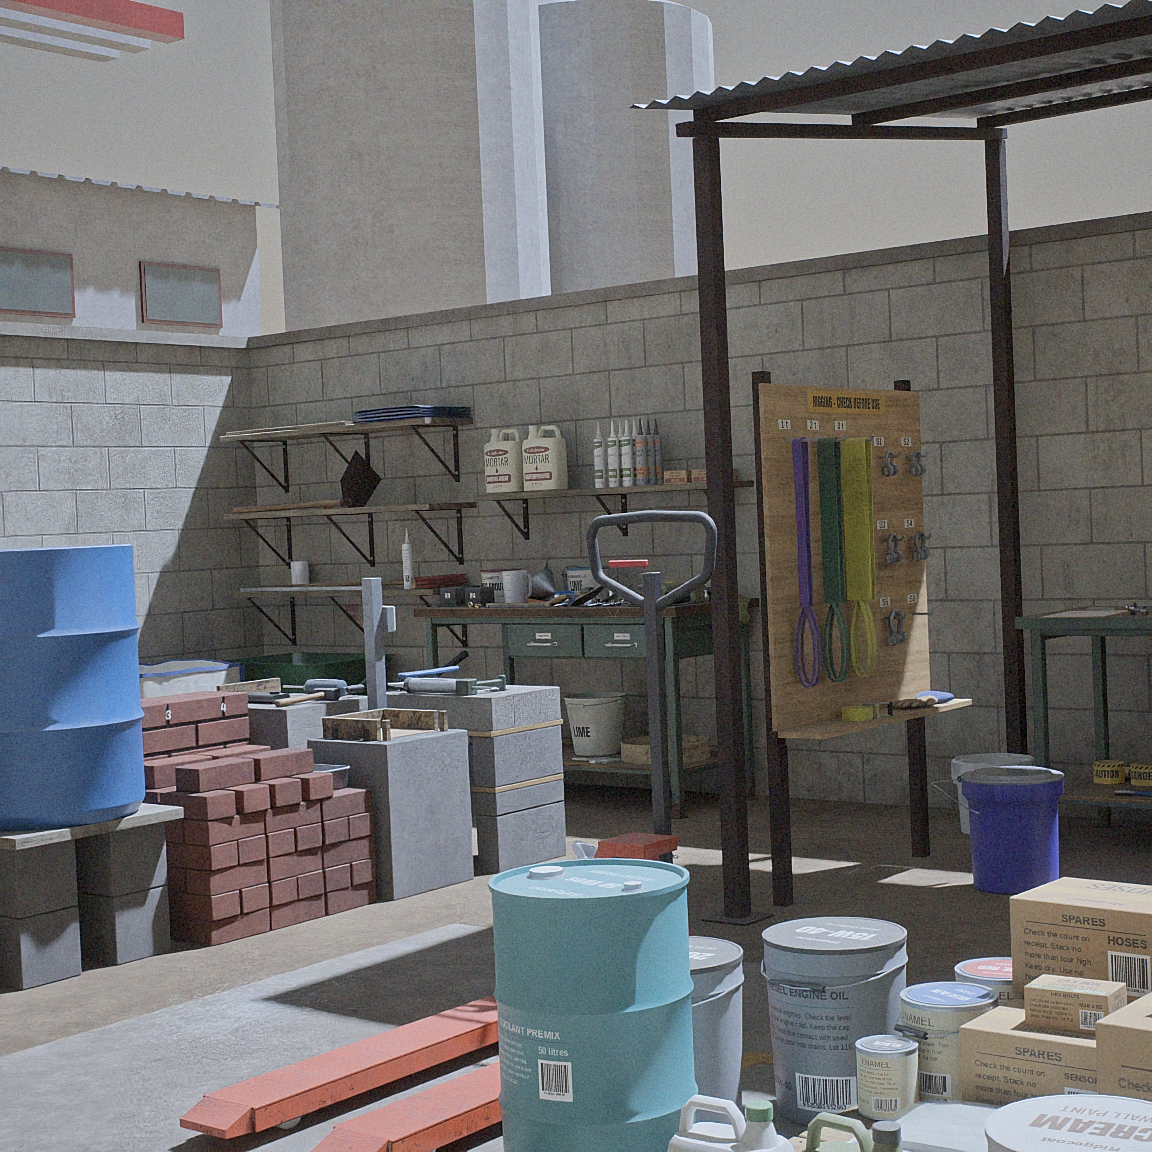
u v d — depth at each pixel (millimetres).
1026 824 5795
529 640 7981
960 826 7087
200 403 9625
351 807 6043
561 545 8648
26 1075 4324
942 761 7491
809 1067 3710
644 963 3199
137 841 5452
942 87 5917
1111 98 6769
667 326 8213
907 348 7492
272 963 5335
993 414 7276
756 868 6433
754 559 7995
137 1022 4752
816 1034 3696
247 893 5686
